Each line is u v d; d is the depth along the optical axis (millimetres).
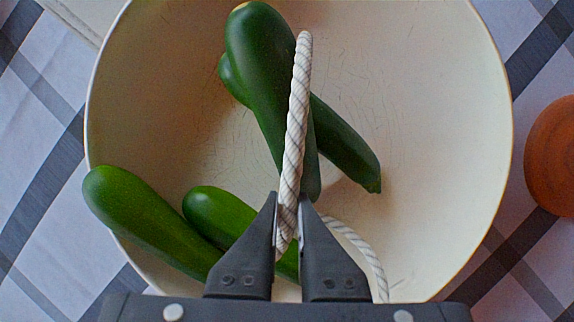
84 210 346
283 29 199
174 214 270
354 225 327
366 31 299
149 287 358
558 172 317
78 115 331
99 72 255
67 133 334
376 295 312
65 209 346
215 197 284
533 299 356
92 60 322
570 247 346
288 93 215
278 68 203
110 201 235
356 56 304
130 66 285
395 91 308
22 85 327
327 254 122
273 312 88
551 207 324
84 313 366
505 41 314
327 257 120
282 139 236
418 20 285
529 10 309
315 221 144
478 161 292
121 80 283
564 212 324
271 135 237
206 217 276
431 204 315
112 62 268
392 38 297
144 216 246
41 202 346
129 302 88
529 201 338
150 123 308
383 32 297
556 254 347
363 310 89
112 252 353
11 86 327
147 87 299
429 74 299
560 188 319
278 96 213
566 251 347
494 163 277
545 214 340
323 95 309
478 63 271
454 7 257
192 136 316
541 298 356
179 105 311
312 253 122
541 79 319
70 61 323
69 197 344
